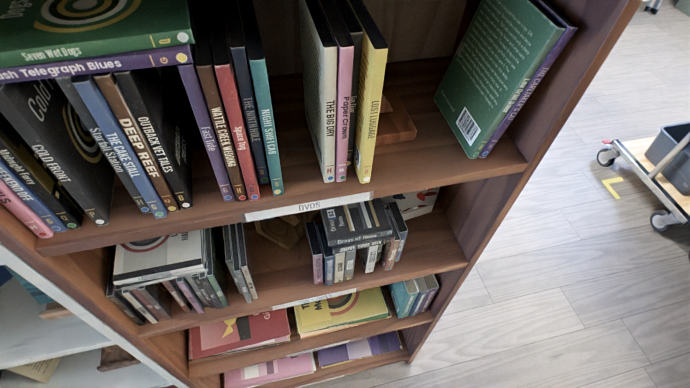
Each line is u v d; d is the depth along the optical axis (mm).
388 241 663
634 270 1648
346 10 397
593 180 1949
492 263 1639
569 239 1729
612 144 1911
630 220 1808
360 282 741
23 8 319
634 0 361
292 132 559
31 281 469
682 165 1667
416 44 659
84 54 301
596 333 1476
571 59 438
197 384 977
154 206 443
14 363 632
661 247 1724
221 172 438
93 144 450
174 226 458
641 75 2528
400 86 634
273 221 793
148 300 613
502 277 1602
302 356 1279
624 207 1853
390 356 1316
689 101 2383
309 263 760
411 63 675
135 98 339
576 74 435
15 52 286
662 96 2401
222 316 690
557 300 1551
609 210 1838
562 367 1395
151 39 308
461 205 762
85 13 318
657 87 2456
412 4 600
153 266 570
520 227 1757
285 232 779
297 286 730
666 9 3112
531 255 1671
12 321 668
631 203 1870
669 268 1661
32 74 302
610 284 1603
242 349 947
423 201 798
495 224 664
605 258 1678
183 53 319
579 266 1648
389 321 1017
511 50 456
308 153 535
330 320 977
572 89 444
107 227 451
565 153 2057
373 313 993
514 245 1698
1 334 654
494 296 1550
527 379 1366
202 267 583
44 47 289
